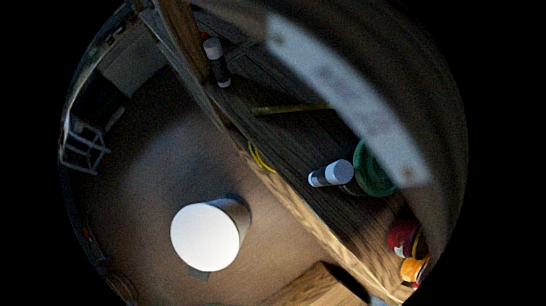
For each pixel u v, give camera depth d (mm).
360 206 313
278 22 55
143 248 1321
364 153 216
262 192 1463
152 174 1491
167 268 1286
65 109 816
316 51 53
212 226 747
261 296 1244
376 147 62
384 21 56
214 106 493
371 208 312
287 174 329
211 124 1594
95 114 1407
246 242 1369
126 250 1297
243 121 352
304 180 326
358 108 57
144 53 1360
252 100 362
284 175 328
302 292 996
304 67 66
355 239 298
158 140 1564
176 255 1325
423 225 55
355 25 52
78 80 884
